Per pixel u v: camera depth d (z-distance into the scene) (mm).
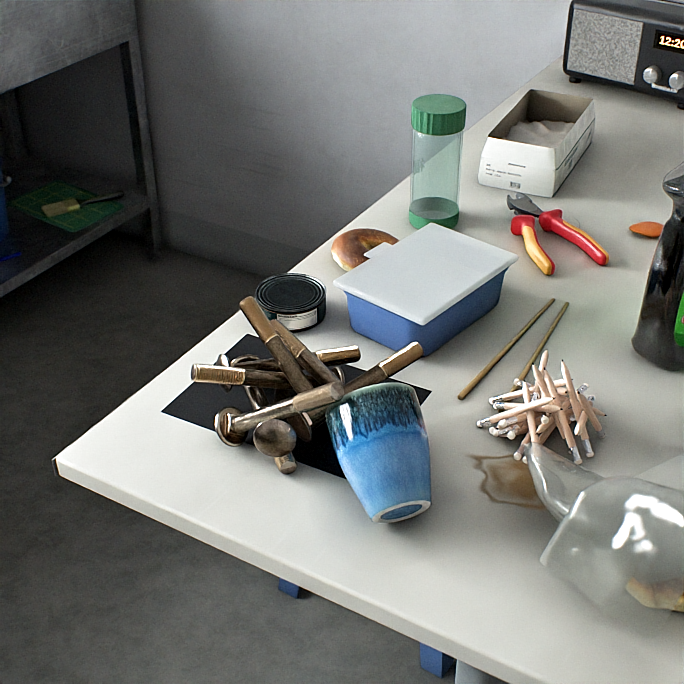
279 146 2510
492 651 820
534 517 945
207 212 2752
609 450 1022
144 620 1787
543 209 1459
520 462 1008
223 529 935
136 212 2688
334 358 1111
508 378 1124
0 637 1759
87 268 2801
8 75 2167
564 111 1651
